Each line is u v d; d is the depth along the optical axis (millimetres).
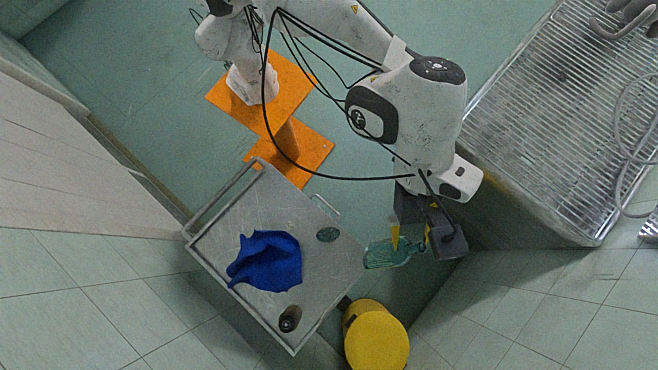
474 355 1042
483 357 996
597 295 799
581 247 986
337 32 487
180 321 754
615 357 646
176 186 1868
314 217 970
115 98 2006
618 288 762
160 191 1840
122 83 2031
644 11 992
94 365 473
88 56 2079
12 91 1345
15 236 572
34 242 597
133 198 1379
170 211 1646
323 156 1898
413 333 1587
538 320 911
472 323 1194
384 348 1261
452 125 363
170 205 1745
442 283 1735
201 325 813
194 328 775
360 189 1862
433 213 422
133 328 607
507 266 1286
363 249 947
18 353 403
